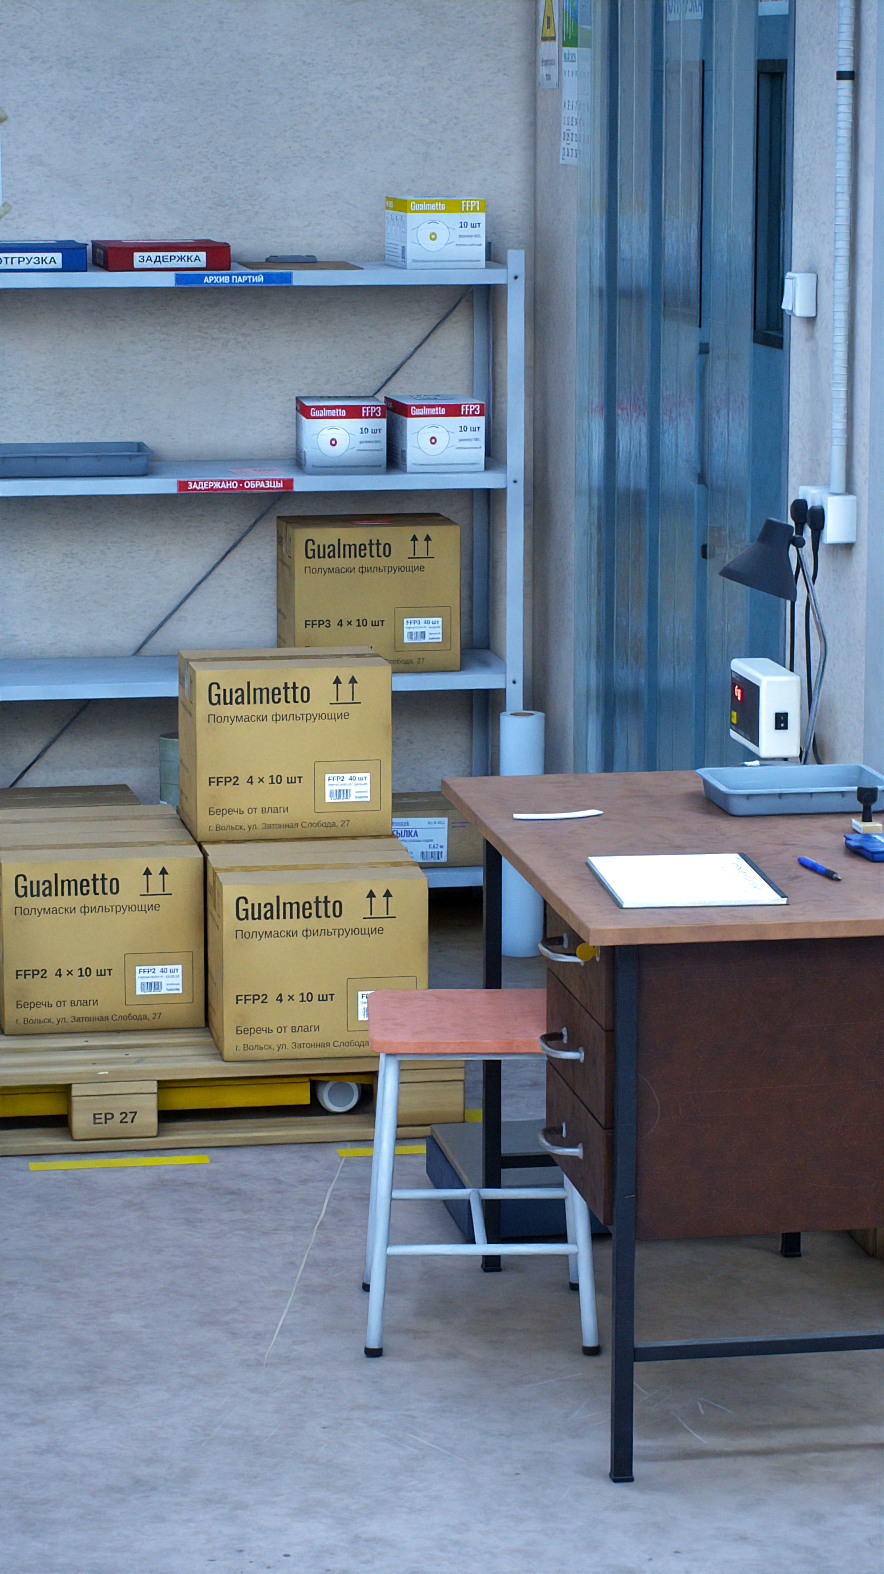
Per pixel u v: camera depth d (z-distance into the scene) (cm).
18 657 862.6
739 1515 507.8
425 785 882.5
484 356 866.4
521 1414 546.0
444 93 857.0
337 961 681.1
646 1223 517.1
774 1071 516.4
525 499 875.2
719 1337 579.3
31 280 808.5
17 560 859.0
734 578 592.9
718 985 513.1
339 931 680.3
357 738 714.9
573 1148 527.9
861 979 516.2
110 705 867.8
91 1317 588.5
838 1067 517.8
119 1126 678.0
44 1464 526.3
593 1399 552.2
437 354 866.5
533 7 857.0
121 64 844.6
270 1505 511.2
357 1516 507.4
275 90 850.9
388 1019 575.1
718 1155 517.1
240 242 855.2
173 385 858.1
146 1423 542.3
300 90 851.8
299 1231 632.2
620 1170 512.3
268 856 699.7
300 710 712.1
